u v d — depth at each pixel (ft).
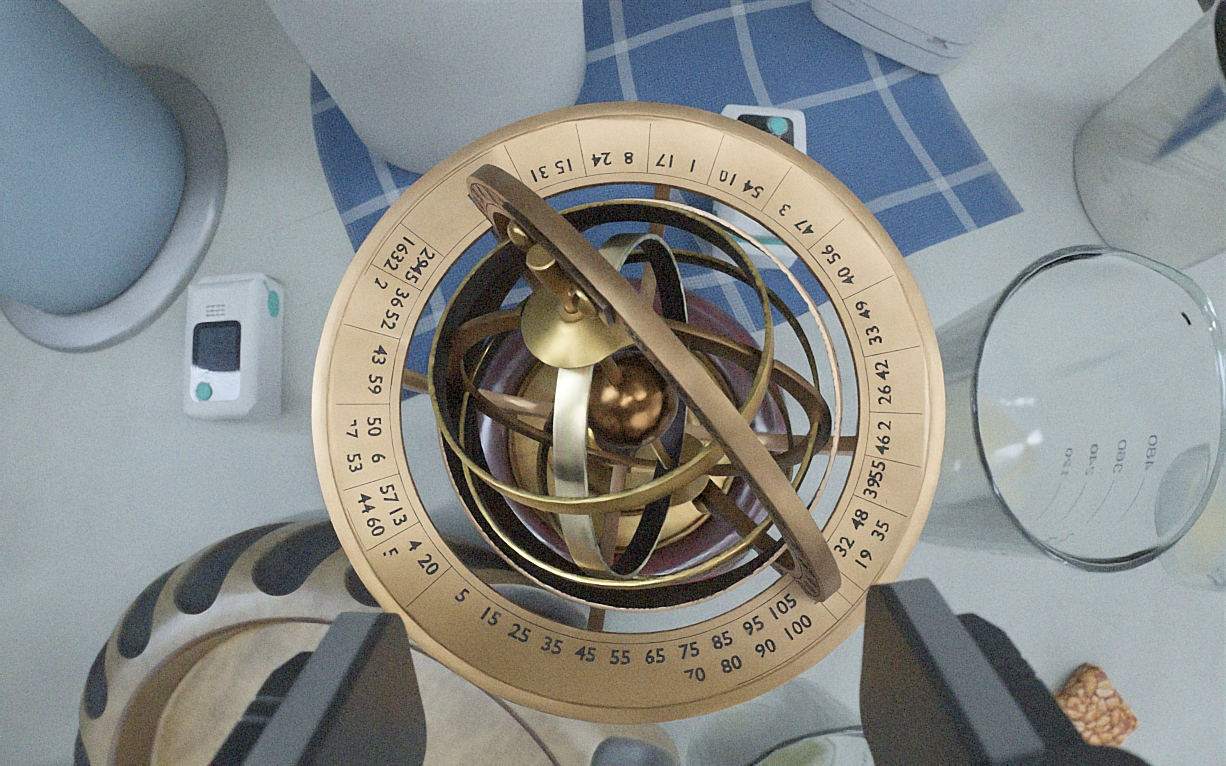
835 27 1.143
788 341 1.095
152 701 0.857
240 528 1.066
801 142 1.022
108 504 1.072
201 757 0.895
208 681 0.912
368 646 0.277
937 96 1.145
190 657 0.871
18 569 1.056
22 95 0.701
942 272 1.107
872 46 1.135
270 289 1.052
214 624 0.819
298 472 1.077
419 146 1.030
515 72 0.914
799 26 1.166
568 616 0.949
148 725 0.871
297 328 1.108
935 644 0.248
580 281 0.413
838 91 1.148
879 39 1.105
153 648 0.815
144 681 0.808
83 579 1.054
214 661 0.916
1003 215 1.115
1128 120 0.952
